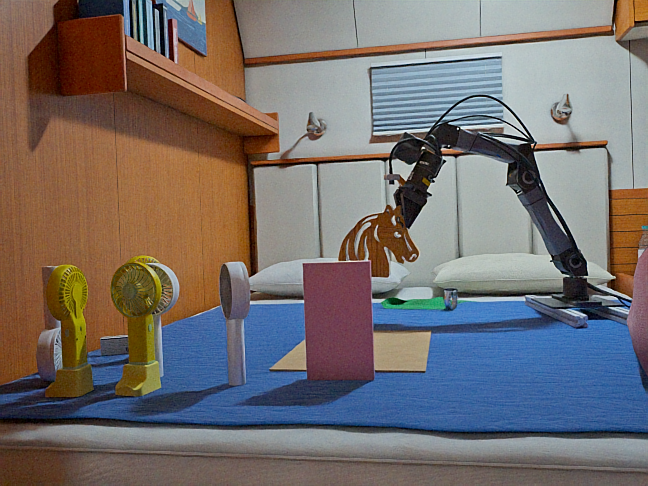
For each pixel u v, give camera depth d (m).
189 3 2.237
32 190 1.379
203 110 2.156
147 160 1.915
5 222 1.292
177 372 1.213
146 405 0.990
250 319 1.869
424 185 1.667
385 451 0.799
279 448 0.826
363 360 1.097
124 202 1.770
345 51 2.763
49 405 1.011
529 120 2.645
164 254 2.008
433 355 1.280
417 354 1.276
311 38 2.767
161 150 2.011
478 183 2.636
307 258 2.787
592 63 2.591
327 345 1.105
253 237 2.892
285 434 0.851
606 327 1.522
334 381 1.099
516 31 2.626
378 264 1.702
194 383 1.122
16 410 0.989
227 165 2.613
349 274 1.096
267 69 2.857
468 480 0.771
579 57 2.600
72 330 1.061
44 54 1.436
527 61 2.640
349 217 2.746
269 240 2.818
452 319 1.730
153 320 1.170
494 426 0.829
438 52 2.709
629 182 2.577
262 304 2.211
